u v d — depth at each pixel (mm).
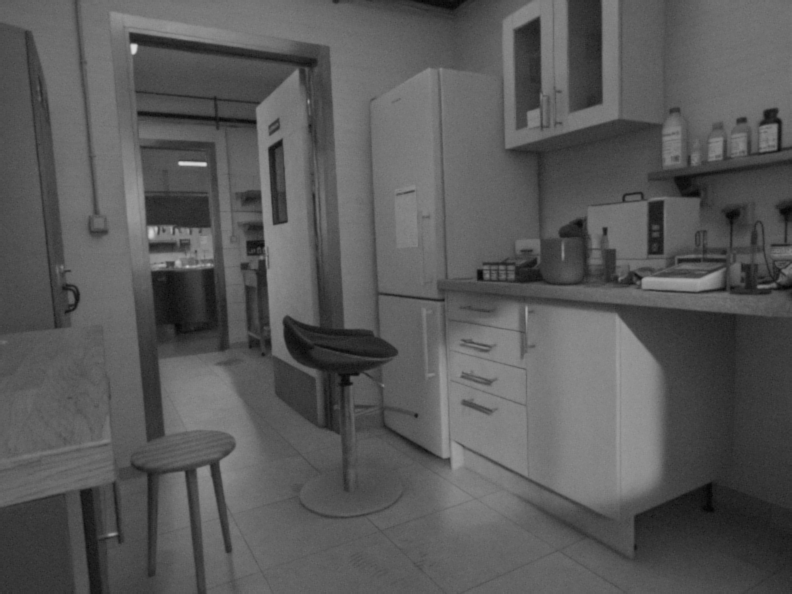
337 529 2005
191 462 1590
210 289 7321
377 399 3143
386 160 2749
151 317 2511
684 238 1862
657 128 2162
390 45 3045
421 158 2460
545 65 2280
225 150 5703
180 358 5502
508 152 2597
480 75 2486
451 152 2432
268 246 3750
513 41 2441
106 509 2247
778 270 1485
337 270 2963
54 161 2257
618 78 1978
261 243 5946
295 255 3259
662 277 1483
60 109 2288
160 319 7257
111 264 2418
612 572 1676
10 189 1710
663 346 1749
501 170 2582
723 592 1560
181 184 14540
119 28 2374
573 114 2172
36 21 2228
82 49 2292
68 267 2337
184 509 2217
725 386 1945
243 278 5832
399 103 2590
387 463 2597
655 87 2082
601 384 1695
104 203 2390
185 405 3761
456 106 2430
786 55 1747
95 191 2348
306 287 3134
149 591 1682
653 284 1490
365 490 2288
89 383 675
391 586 1654
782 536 1832
